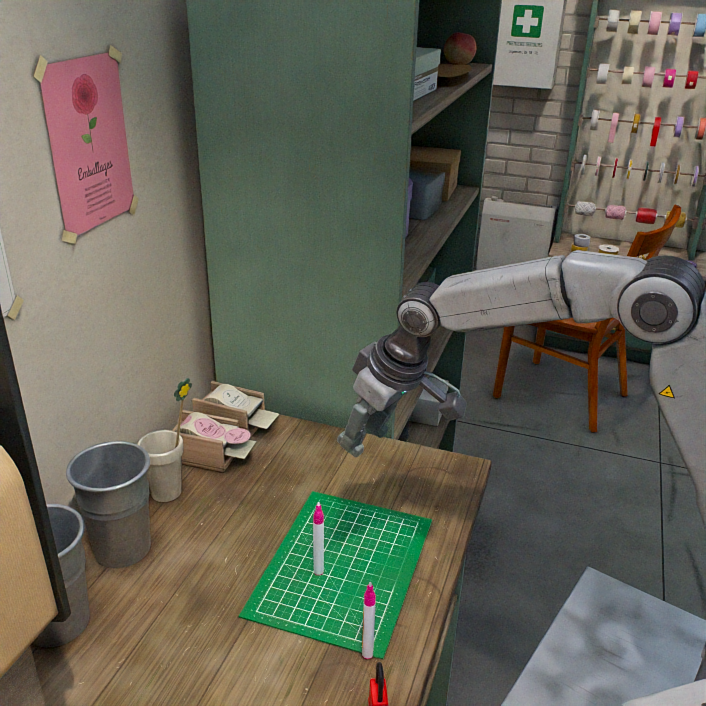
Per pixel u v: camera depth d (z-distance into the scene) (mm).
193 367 1591
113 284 1268
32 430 1139
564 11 3300
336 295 1415
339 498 1317
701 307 645
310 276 1415
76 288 1178
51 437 1184
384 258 1346
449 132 2019
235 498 1316
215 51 1275
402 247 1326
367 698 973
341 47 1201
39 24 1006
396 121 1226
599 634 1097
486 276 746
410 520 1271
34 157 1041
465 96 1963
